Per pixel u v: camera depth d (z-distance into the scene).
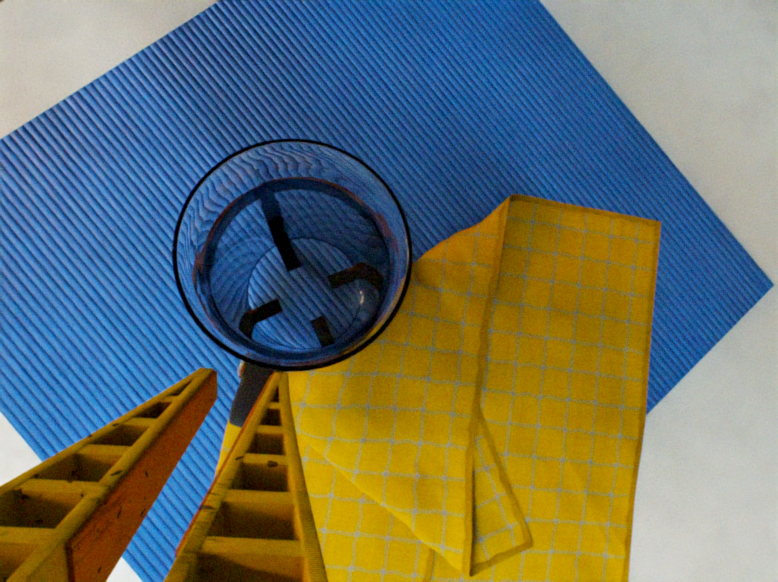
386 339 0.261
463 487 0.273
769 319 0.327
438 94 0.306
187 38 0.287
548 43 0.321
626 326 0.305
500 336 0.293
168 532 0.256
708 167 0.333
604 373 0.299
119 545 0.089
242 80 0.289
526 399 0.291
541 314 0.298
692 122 0.336
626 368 0.302
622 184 0.317
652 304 0.309
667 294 0.313
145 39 0.288
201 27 0.289
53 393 0.255
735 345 0.321
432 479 0.271
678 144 0.332
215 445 0.264
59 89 0.278
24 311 0.258
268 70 0.292
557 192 0.310
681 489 0.304
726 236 0.324
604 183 0.316
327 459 0.259
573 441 0.292
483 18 0.316
